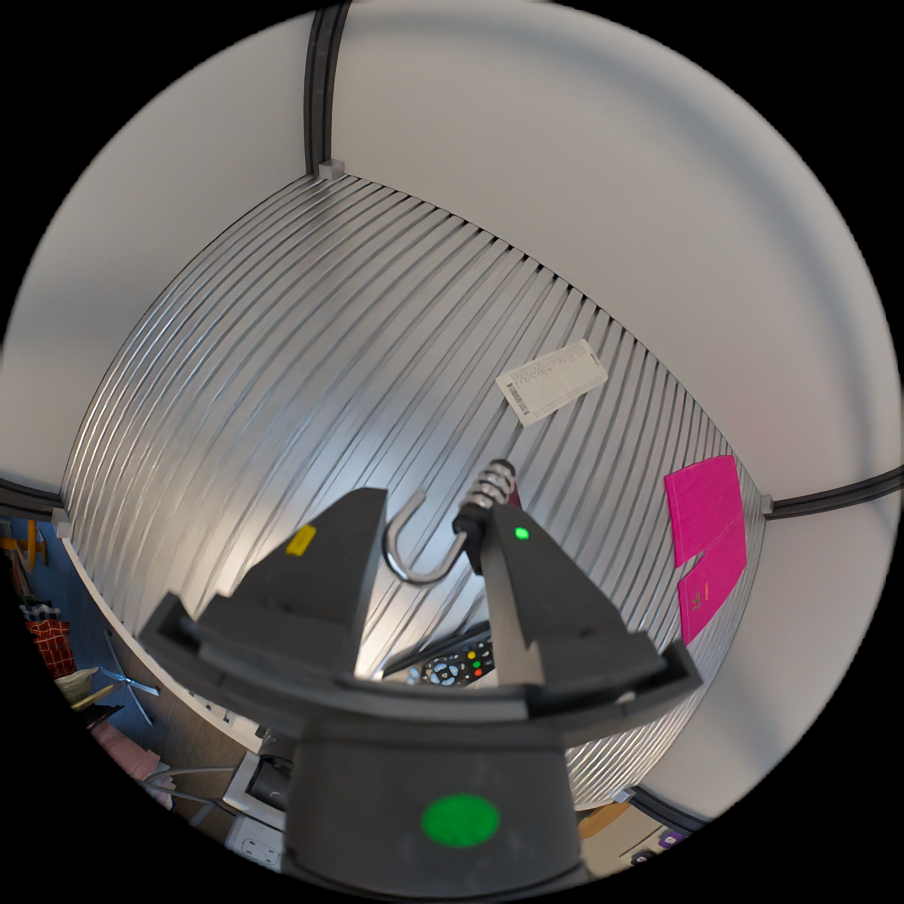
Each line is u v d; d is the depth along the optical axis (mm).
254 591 65
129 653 668
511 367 406
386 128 311
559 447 411
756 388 355
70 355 166
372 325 378
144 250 221
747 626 401
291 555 81
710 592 413
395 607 317
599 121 182
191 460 295
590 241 373
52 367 129
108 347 252
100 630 613
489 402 388
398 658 303
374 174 423
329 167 394
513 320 424
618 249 356
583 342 445
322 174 415
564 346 436
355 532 97
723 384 412
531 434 392
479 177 361
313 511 321
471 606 334
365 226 423
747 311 272
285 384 340
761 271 203
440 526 346
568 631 70
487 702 51
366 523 103
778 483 444
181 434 296
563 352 431
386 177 423
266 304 353
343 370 366
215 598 53
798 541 366
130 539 246
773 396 331
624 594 377
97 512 235
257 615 53
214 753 641
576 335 446
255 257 363
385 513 124
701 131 99
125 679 552
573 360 432
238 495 303
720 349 365
